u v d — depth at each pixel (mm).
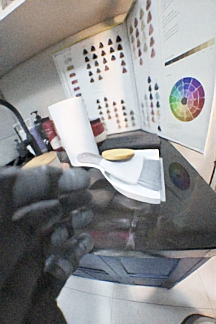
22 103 663
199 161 714
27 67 541
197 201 175
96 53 452
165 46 267
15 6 251
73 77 525
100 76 505
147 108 486
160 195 208
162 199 199
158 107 408
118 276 403
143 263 262
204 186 196
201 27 175
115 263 269
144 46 334
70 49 455
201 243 123
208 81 207
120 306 542
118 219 190
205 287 515
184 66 244
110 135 651
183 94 282
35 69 544
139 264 272
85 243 60
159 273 321
